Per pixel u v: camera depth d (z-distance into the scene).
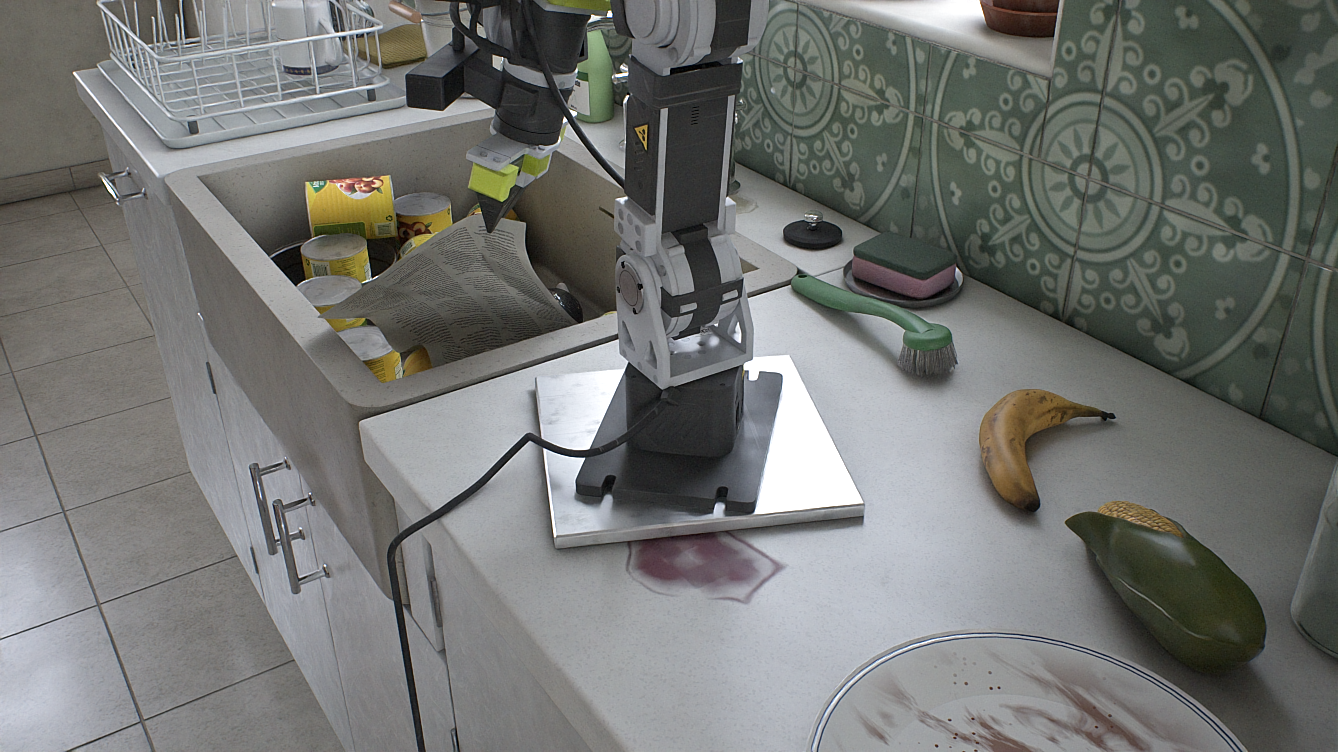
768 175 1.406
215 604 2.111
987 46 1.082
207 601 2.118
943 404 0.965
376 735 1.384
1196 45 0.902
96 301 3.144
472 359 1.026
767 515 0.822
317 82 1.573
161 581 2.166
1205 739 0.629
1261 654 0.717
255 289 1.147
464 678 0.979
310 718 1.878
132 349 2.917
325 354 1.035
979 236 1.148
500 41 0.938
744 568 0.789
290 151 1.480
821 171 1.321
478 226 1.016
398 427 0.941
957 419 0.946
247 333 1.253
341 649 1.413
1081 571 0.785
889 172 1.229
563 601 0.763
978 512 0.841
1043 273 1.094
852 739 0.634
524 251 1.012
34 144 3.711
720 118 0.780
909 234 1.230
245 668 1.974
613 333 1.065
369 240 1.489
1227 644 0.667
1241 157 0.897
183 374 1.883
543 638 0.733
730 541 0.814
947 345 0.991
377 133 1.536
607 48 1.633
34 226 3.578
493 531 0.826
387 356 1.198
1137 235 0.996
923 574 0.783
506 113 0.934
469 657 0.947
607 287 1.462
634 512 0.824
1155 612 0.698
